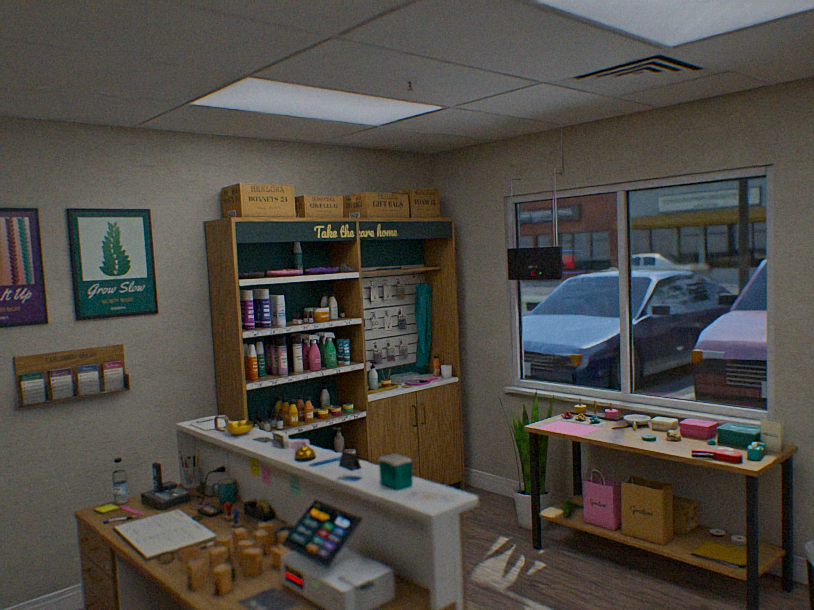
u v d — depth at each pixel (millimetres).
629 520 3778
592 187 4392
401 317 5124
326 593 2094
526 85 3275
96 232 3704
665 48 2784
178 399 4060
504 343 5008
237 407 4017
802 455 3581
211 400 4200
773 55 2946
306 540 2232
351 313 4587
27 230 3481
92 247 3693
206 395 4177
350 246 4529
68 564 3678
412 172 5247
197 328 4125
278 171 4464
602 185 4337
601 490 3910
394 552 2324
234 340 3970
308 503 2698
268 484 2917
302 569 2184
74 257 3634
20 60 2521
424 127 4234
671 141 3947
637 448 3595
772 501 3713
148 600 2839
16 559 3510
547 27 2430
